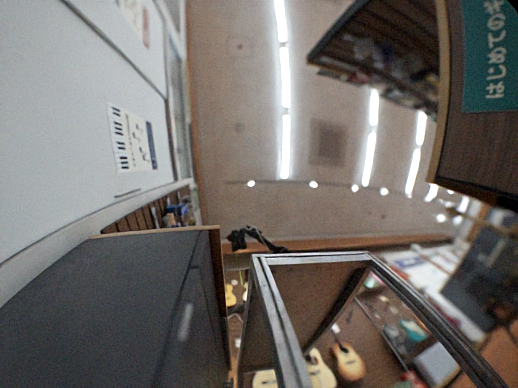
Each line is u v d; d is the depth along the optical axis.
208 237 0.373
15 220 0.183
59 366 0.084
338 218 3.341
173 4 0.657
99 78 0.328
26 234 0.213
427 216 3.186
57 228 0.308
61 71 0.179
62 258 0.281
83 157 0.376
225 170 2.816
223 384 0.481
